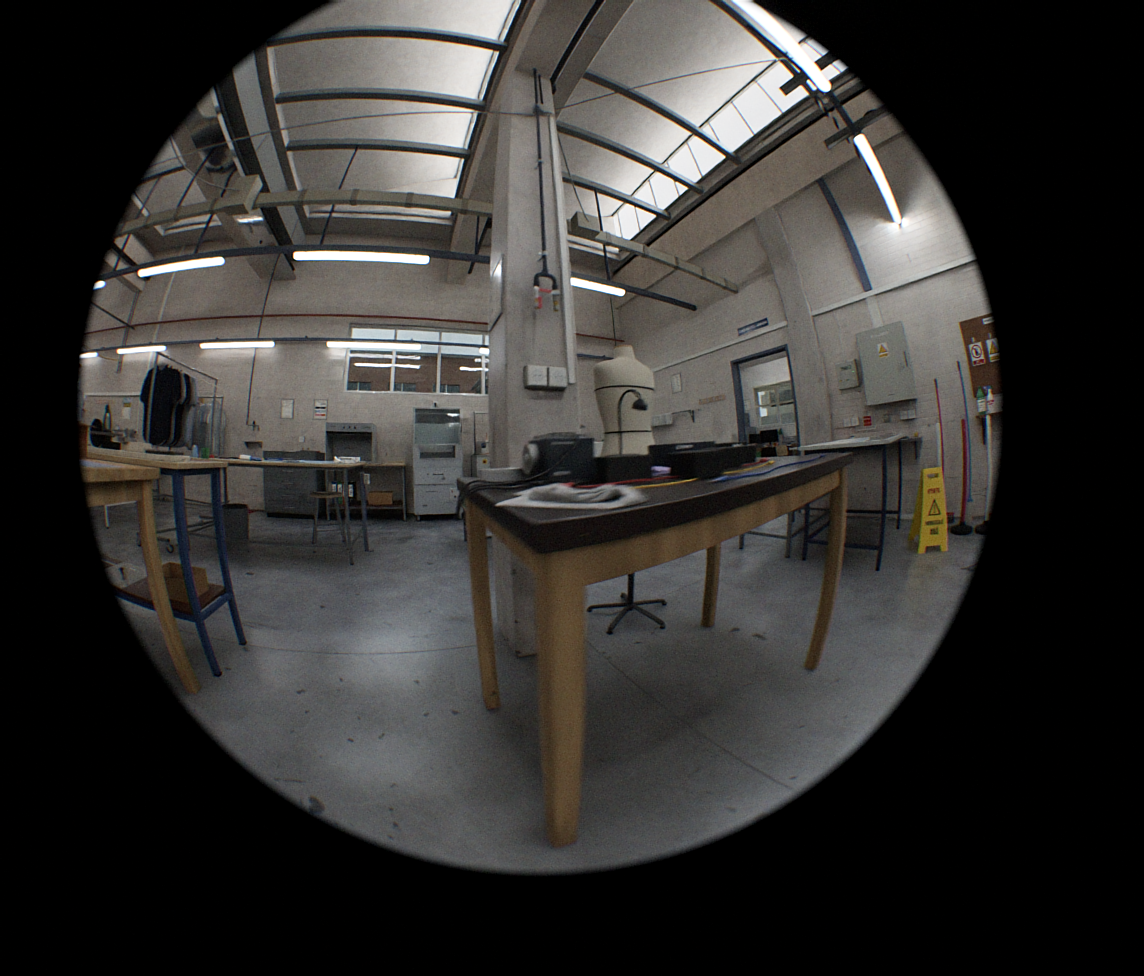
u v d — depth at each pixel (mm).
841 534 732
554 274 1453
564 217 1533
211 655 554
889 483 1924
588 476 772
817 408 2750
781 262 3029
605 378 1531
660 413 5468
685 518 407
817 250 2586
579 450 771
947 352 1310
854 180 1848
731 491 453
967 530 820
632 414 1522
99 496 274
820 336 2732
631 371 1549
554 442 749
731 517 503
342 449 4174
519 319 1353
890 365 1856
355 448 4253
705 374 4497
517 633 1165
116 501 344
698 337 4606
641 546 419
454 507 4235
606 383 1532
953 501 1196
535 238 1443
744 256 3633
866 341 2089
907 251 1531
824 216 2378
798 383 3051
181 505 642
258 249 2343
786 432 6608
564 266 1449
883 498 1195
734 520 506
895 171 1311
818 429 2733
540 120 1610
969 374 1088
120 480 361
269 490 3355
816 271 2658
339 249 2722
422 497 4090
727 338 4074
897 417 1887
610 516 361
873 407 2144
